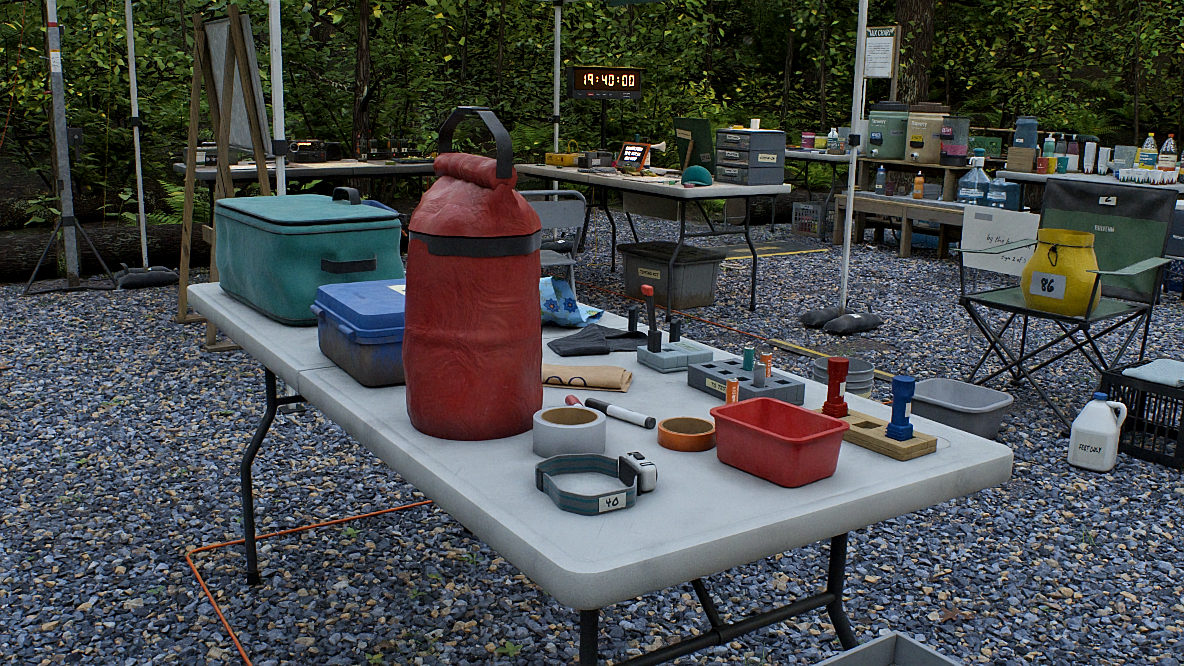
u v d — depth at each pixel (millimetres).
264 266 2121
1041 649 2336
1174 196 3957
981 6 16421
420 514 3024
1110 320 5923
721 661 2281
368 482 3267
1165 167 6651
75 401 4019
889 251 8357
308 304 2093
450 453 1403
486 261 1390
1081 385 4546
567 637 2369
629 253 6127
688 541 1143
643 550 1119
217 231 2397
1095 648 2348
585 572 1068
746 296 6389
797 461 1286
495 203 1368
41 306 5719
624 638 2368
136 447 3518
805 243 8682
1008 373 4710
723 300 6232
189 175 5229
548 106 14280
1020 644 2358
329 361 1855
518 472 1339
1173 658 2281
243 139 5020
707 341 5223
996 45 14455
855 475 1350
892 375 4593
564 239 8130
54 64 5859
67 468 3326
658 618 2473
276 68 3658
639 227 9488
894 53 8595
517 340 1443
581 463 1336
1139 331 5634
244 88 4643
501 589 2597
